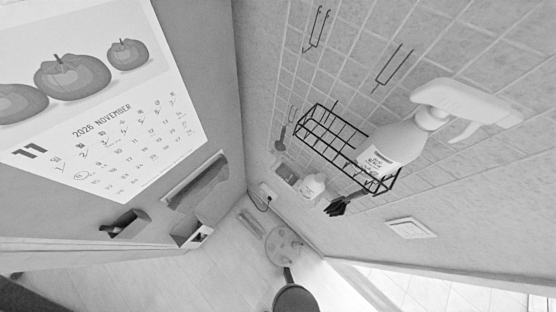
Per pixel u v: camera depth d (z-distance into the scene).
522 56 0.214
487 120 0.205
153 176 0.530
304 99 0.473
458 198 0.381
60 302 1.243
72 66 0.254
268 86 0.576
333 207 0.590
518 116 0.192
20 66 0.219
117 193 0.463
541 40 0.199
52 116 0.271
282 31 0.414
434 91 0.221
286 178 0.751
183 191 0.753
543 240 0.323
